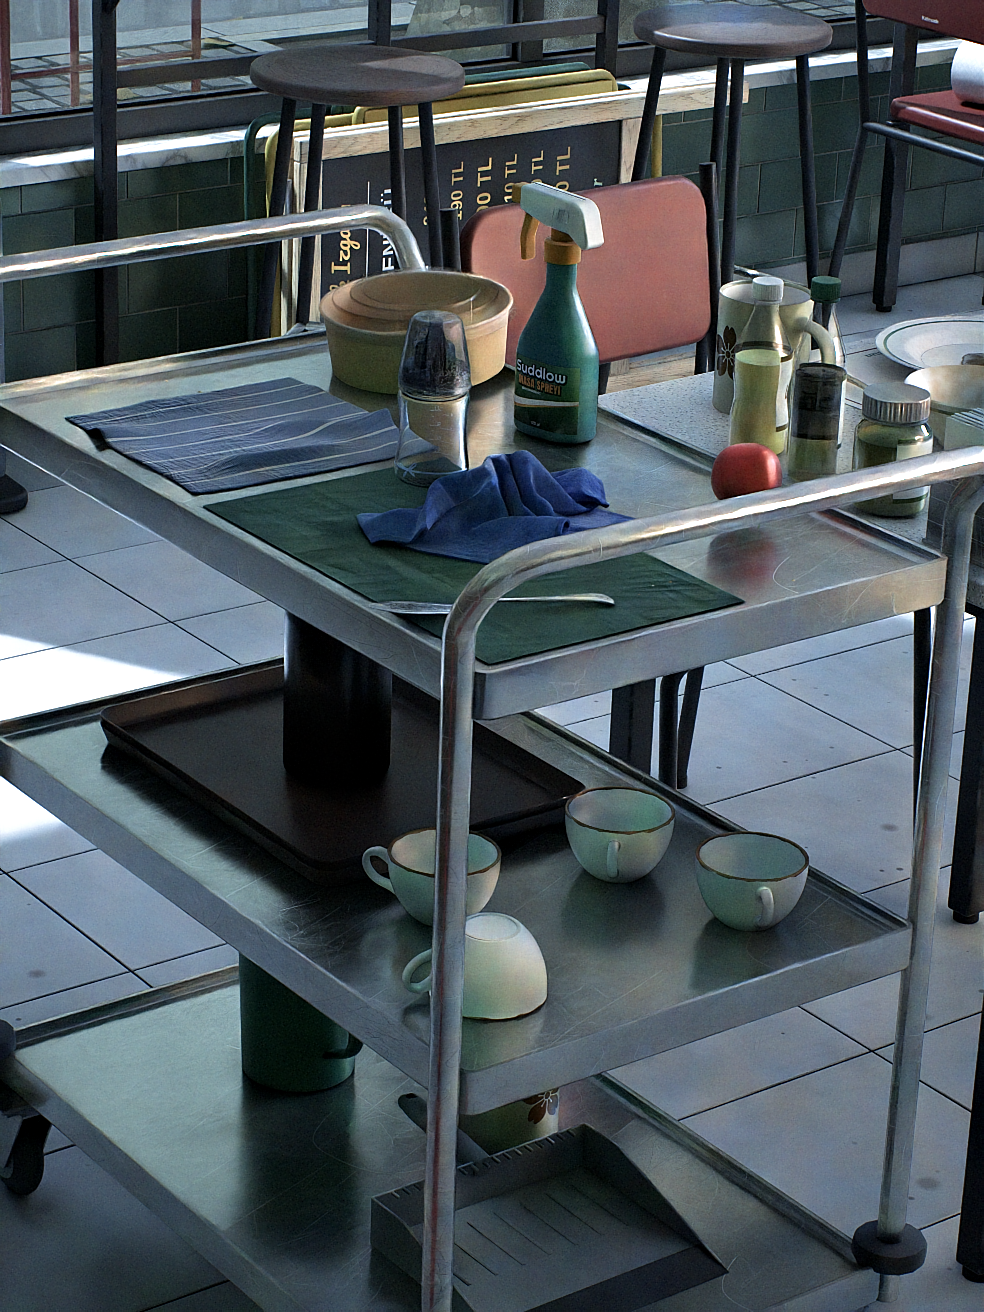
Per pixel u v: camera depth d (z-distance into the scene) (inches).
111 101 208.94
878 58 249.63
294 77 192.54
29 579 193.40
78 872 157.41
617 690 136.57
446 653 94.20
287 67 194.77
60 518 203.33
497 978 103.68
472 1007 103.89
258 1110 124.36
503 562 92.25
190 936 151.61
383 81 192.11
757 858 112.29
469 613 93.03
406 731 124.00
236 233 123.73
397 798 118.36
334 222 126.24
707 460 114.12
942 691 107.20
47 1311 122.82
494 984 103.67
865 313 252.12
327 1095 125.59
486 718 95.50
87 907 154.00
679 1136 123.46
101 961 149.00
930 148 235.49
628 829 115.37
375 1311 112.07
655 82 213.73
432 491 106.22
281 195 196.18
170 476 111.15
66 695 177.43
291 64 195.63
